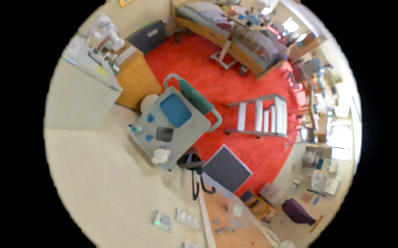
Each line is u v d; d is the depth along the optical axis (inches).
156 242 3.76
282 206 30.77
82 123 5.53
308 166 60.20
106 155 9.29
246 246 7.19
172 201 14.57
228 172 53.64
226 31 32.16
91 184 3.47
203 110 19.74
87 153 5.37
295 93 66.77
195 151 38.96
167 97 20.45
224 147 53.74
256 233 14.65
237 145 55.04
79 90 2.97
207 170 52.02
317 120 36.37
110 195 5.20
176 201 15.43
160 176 19.41
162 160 16.49
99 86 6.16
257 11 37.52
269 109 41.43
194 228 10.31
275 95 26.43
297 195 48.63
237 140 55.13
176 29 48.13
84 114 5.47
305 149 69.66
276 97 26.70
